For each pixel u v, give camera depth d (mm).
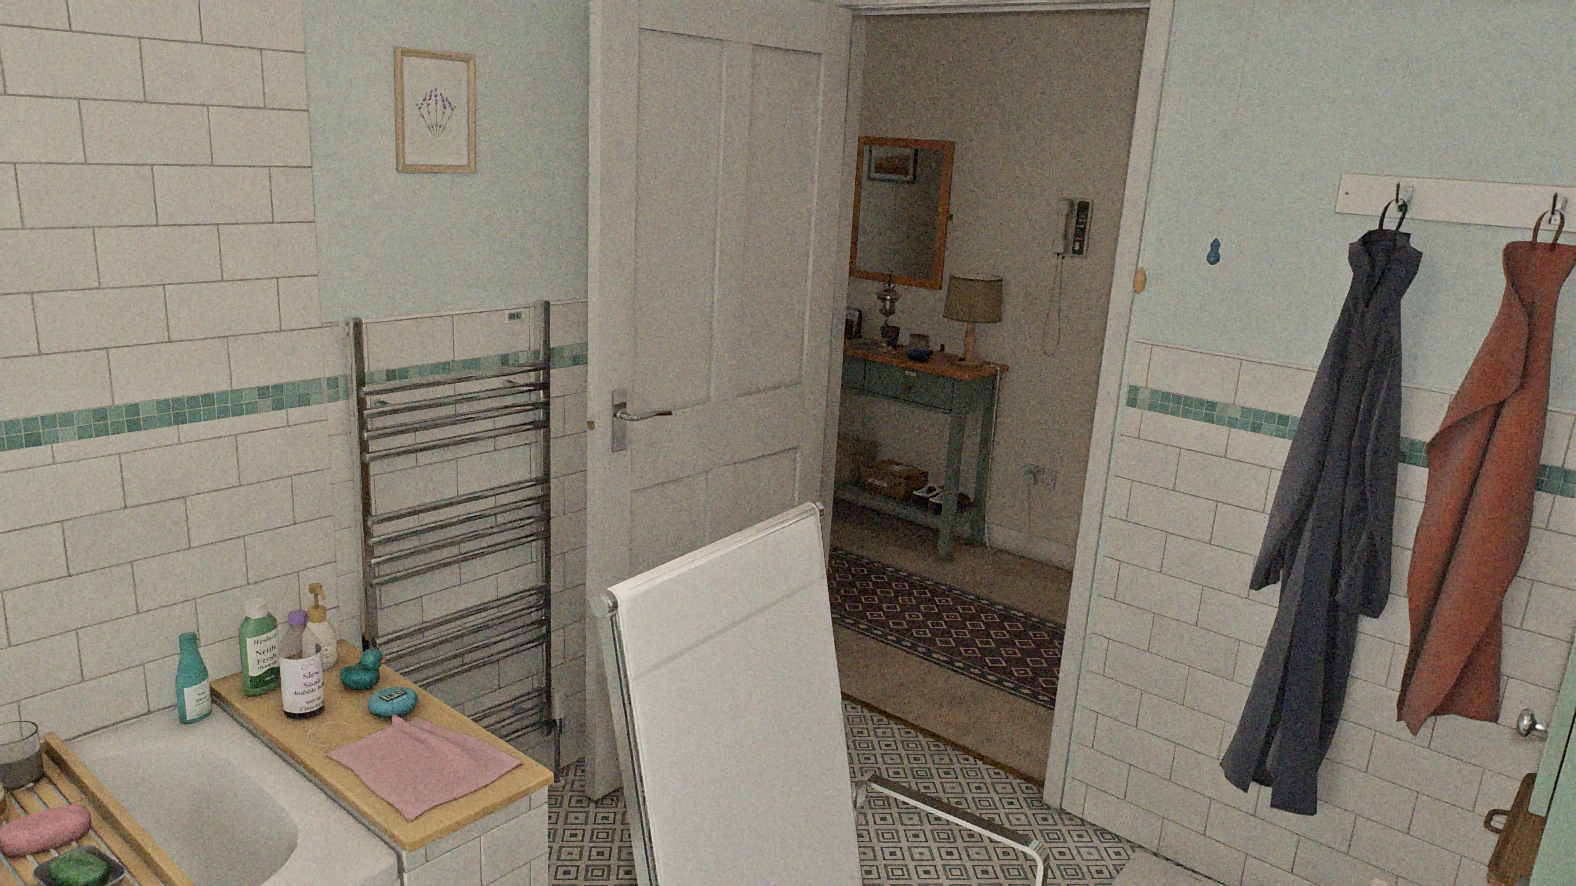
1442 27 2076
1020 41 4328
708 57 2586
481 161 2396
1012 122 4410
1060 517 4578
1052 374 4489
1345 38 2184
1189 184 2430
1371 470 2146
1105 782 2820
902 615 4041
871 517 5083
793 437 3127
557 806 2813
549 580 2714
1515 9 1999
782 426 3078
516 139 2451
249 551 2185
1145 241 2384
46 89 1763
